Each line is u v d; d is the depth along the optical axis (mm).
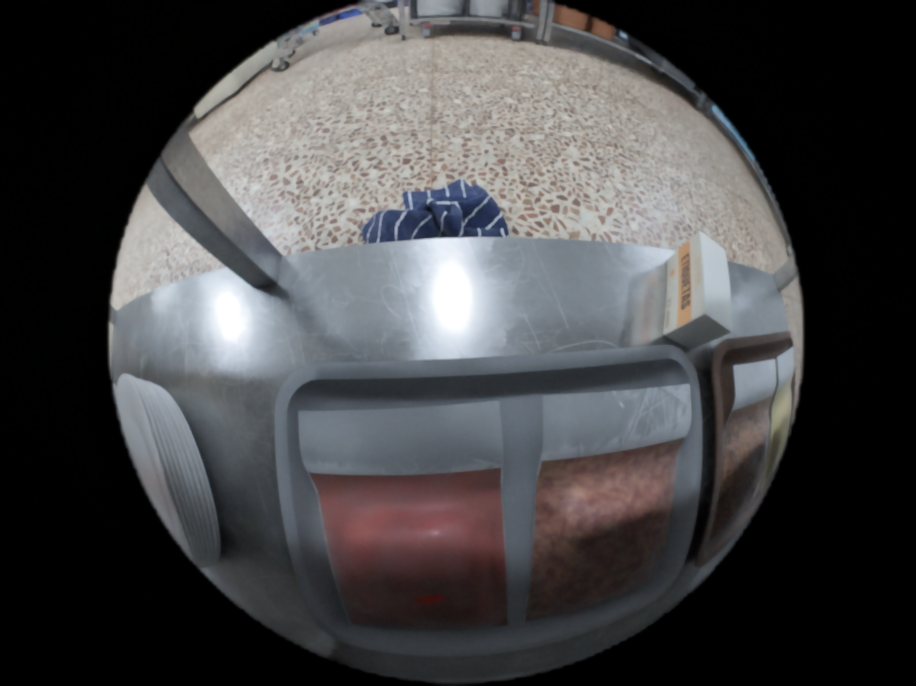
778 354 270
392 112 601
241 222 211
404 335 275
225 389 255
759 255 528
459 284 289
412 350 271
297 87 703
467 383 251
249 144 598
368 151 554
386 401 255
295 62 851
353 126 587
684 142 651
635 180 551
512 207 509
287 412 232
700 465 216
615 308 285
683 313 245
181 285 291
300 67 798
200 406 248
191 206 140
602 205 520
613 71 809
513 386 256
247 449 239
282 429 227
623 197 531
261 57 715
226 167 574
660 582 183
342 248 300
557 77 702
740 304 294
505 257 298
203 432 240
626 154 580
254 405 252
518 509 230
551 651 168
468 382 250
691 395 238
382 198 512
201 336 271
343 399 254
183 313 279
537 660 161
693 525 196
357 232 491
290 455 223
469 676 150
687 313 237
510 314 281
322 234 491
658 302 289
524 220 501
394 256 297
